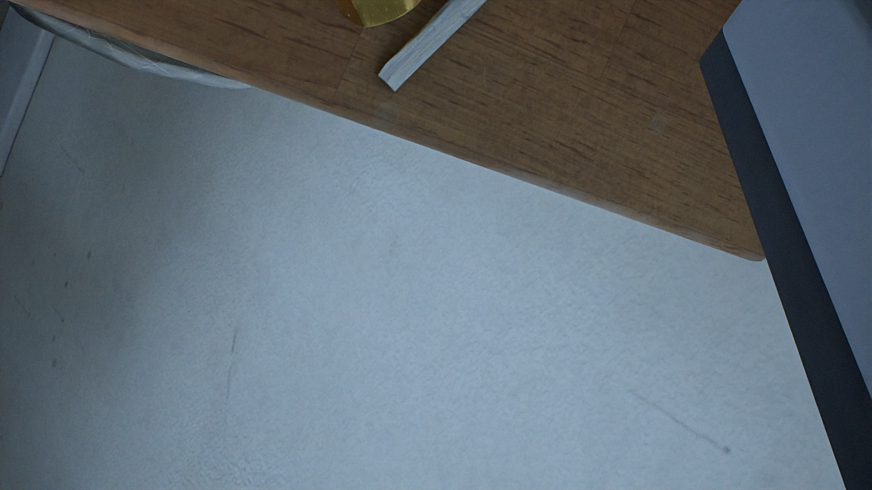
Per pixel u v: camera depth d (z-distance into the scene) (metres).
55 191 1.179
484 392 0.726
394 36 0.462
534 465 0.687
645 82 0.529
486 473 0.711
